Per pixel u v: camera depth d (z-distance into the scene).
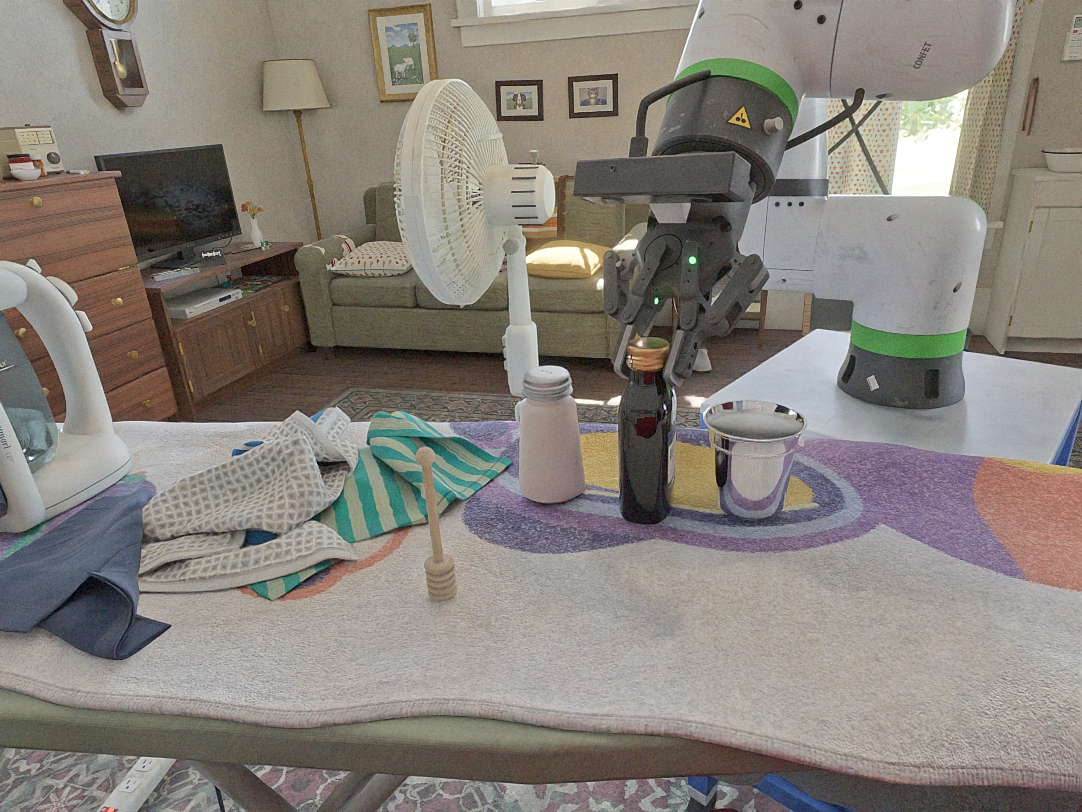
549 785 1.356
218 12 3.632
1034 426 0.845
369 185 4.232
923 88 0.533
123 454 0.674
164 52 3.323
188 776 1.421
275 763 0.403
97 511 0.613
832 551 0.510
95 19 2.896
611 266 0.576
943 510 0.549
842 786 0.858
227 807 1.352
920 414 0.892
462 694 0.402
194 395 3.066
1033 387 0.950
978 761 0.357
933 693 0.386
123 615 0.463
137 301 2.756
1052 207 3.067
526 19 3.596
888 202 0.880
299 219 4.363
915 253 0.849
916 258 0.850
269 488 0.563
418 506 0.587
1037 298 3.208
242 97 3.830
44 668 0.442
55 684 0.429
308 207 4.401
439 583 0.477
